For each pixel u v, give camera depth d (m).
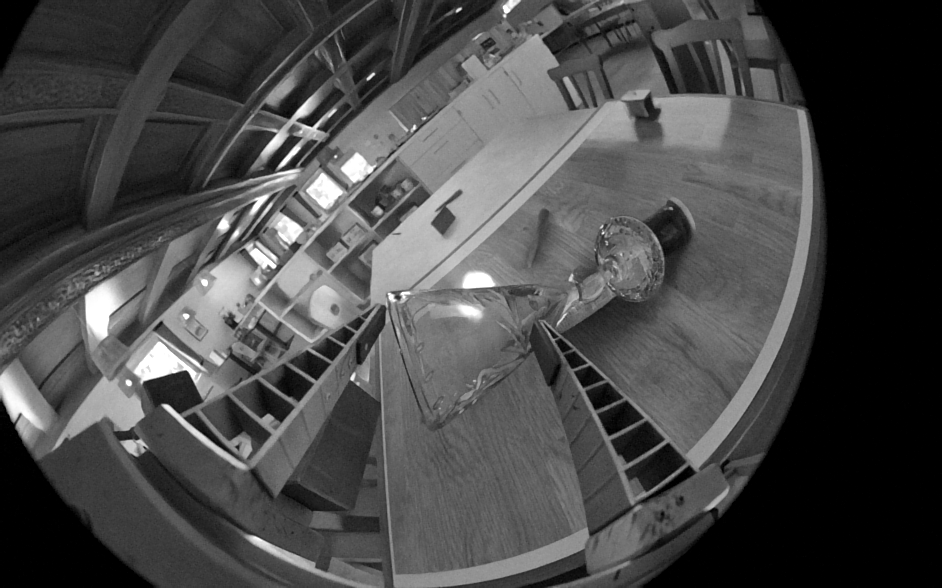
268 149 4.049
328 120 6.575
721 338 0.105
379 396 0.514
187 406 0.082
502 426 0.277
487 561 0.108
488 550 0.124
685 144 0.278
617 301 0.275
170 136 1.724
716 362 0.097
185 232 2.821
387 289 0.959
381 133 7.923
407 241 1.185
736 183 0.145
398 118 4.632
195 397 0.090
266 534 0.050
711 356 0.107
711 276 0.155
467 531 0.164
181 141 1.952
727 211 0.156
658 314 0.207
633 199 0.352
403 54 4.948
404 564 0.145
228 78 1.880
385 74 6.339
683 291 0.188
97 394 1.376
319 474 0.087
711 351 0.110
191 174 2.438
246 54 1.798
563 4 4.055
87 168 0.861
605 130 0.548
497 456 0.242
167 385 0.081
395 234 1.398
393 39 4.197
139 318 2.952
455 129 2.210
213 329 4.524
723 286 0.131
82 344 1.241
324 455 0.099
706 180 0.210
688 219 0.189
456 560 0.127
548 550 0.085
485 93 2.110
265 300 2.854
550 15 4.250
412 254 1.029
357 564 0.210
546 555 0.080
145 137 1.388
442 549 0.152
